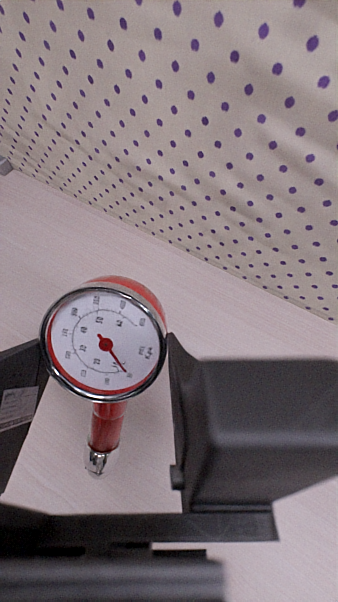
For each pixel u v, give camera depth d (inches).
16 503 8.45
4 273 12.13
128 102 7.93
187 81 6.61
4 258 12.48
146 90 7.34
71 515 2.42
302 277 9.93
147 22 6.07
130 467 8.88
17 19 7.72
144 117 8.05
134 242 12.95
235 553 7.96
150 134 8.42
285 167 7.02
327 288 9.71
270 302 11.58
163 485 8.67
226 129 7.03
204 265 12.40
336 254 8.34
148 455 9.04
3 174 14.78
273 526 2.36
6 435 4.14
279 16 4.92
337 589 7.66
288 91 5.71
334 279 9.20
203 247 11.66
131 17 6.16
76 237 13.06
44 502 8.46
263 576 7.76
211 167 8.20
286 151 6.69
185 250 12.59
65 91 8.85
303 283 10.16
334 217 7.41
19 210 13.79
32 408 4.83
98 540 2.31
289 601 7.54
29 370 4.71
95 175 11.62
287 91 5.72
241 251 10.56
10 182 14.67
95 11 6.47
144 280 12.02
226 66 5.94
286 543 8.08
